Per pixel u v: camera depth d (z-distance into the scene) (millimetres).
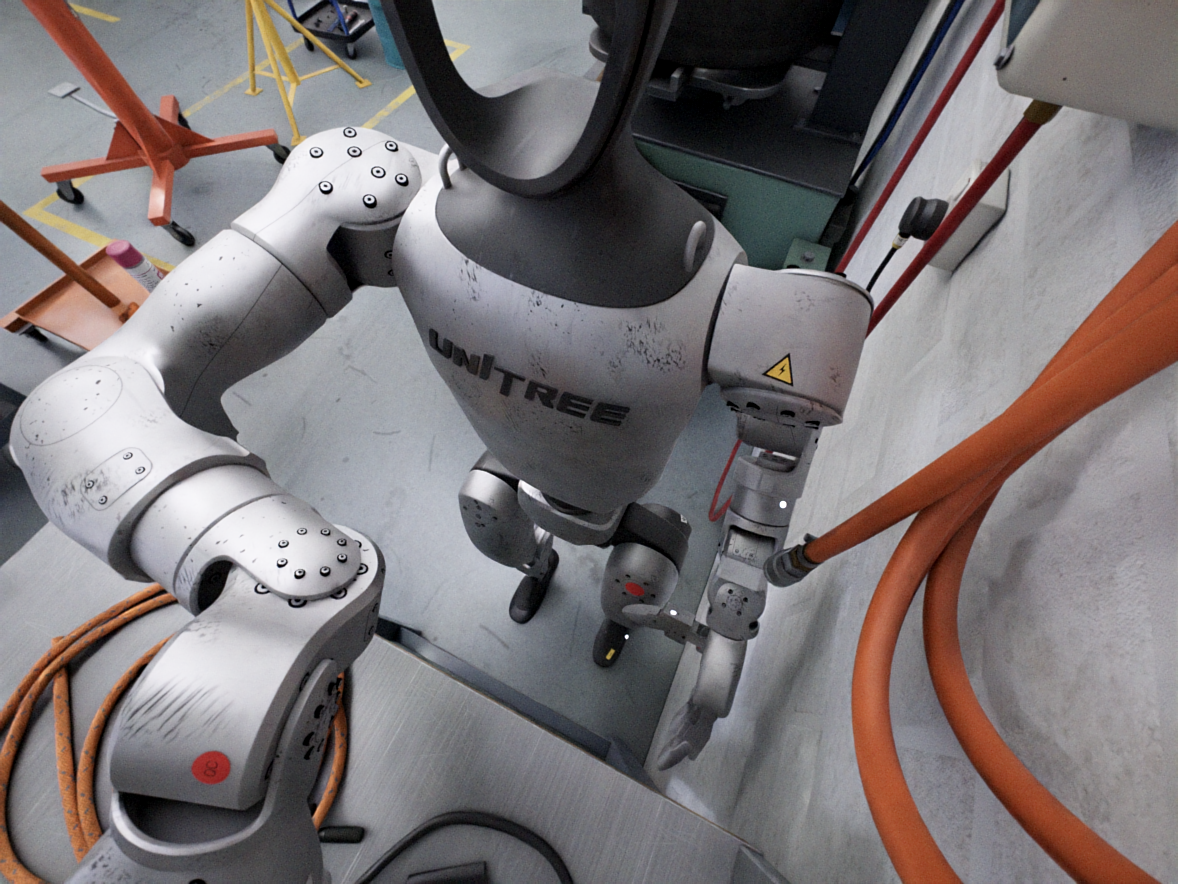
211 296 244
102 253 1609
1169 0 218
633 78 150
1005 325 370
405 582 1260
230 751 142
